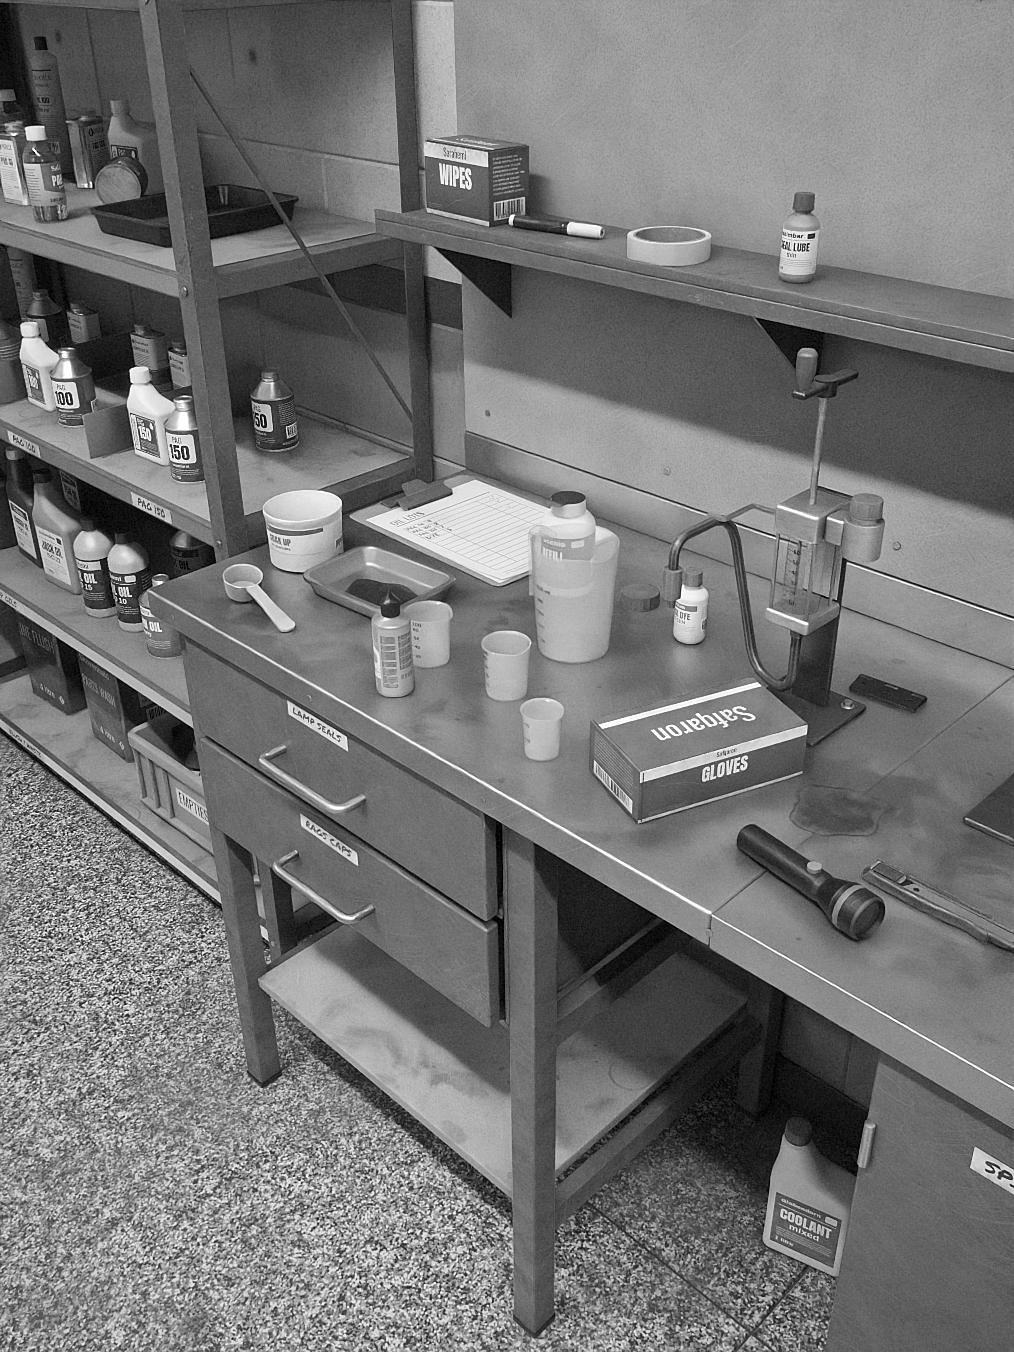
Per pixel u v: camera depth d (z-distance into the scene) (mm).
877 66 1321
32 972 2344
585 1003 1524
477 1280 1805
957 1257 1069
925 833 1205
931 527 1472
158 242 1833
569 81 1602
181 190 1618
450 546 1754
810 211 1346
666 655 1498
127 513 2882
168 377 2403
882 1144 1083
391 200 1954
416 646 1466
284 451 2139
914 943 1078
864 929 1081
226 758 1700
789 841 1197
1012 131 1251
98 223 1914
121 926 2448
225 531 1849
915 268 1372
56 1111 2071
